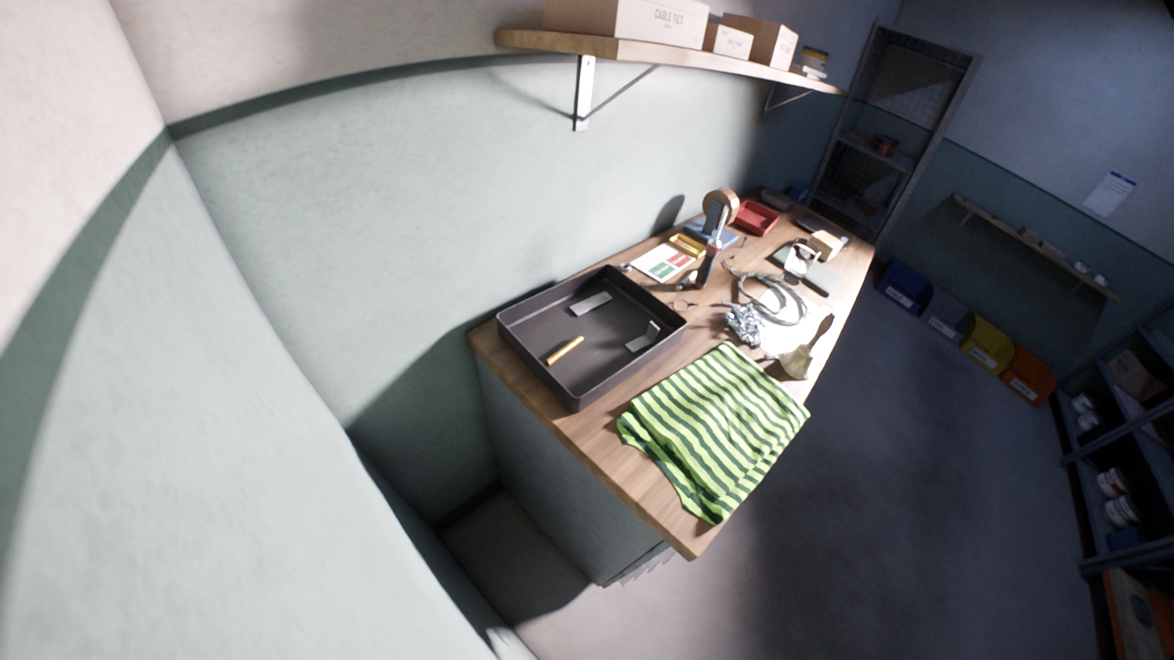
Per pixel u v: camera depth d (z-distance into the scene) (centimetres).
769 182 154.3
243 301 31.0
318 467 29.3
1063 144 132.3
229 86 23.5
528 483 99.0
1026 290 185.7
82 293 7.3
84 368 6.4
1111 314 140.1
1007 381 197.3
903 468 148.8
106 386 7.1
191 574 7.0
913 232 245.6
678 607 109.1
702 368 68.5
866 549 121.0
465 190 53.1
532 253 72.9
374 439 69.7
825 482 144.6
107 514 5.3
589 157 67.3
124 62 14.5
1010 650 81.5
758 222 118.1
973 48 148.3
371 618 17.6
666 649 98.7
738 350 72.0
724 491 51.0
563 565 118.5
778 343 76.5
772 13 75.9
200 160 25.1
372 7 28.2
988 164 176.1
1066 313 165.5
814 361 73.5
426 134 43.0
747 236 110.2
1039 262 171.5
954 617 95.3
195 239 21.7
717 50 49.7
